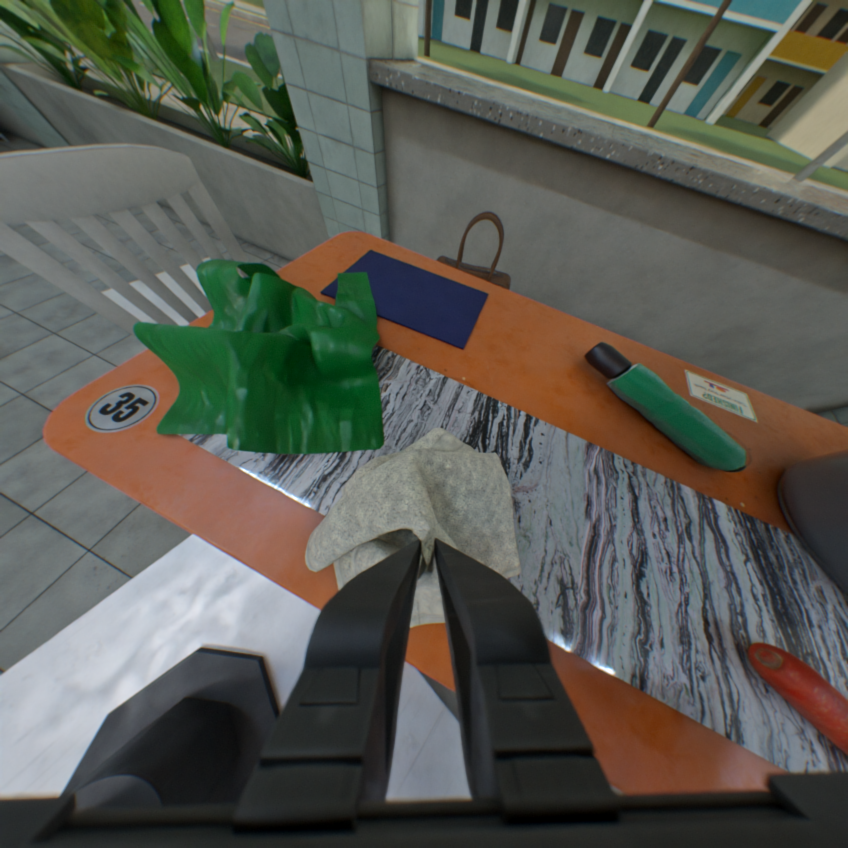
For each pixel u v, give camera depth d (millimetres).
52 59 1249
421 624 185
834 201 621
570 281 998
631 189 716
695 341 979
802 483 274
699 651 203
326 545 164
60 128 1489
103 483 811
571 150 704
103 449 218
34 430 861
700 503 276
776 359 909
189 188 453
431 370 318
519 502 246
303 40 703
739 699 191
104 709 230
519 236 944
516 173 797
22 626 628
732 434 344
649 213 740
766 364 937
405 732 250
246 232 1534
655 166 623
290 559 197
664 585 226
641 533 248
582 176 738
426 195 968
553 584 213
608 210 774
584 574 221
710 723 181
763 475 314
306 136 910
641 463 296
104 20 1057
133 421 234
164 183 416
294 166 1304
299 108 846
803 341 832
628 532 246
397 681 65
